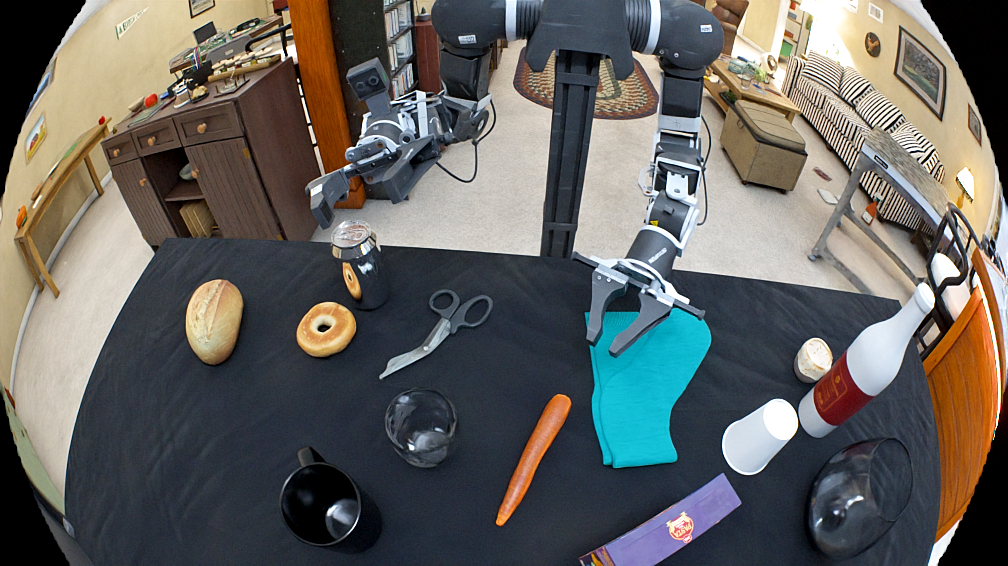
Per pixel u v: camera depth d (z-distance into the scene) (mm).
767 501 406
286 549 372
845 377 379
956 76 785
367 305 585
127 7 1763
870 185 2261
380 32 1402
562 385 527
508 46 3868
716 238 1938
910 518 312
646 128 2673
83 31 1113
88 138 1728
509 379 532
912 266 1900
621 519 413
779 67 4717
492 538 402
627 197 2122
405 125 489
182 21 2923
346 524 397
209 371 519
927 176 1250
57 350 1350
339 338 534
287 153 1577
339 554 378
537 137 2511
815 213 2159
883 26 1939
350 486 400
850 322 586
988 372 337
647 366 533
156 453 420
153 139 1229
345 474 347
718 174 2338
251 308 599
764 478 427
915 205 1128
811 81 2956
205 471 419
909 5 879
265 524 388
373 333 575
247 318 586
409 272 650
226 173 1397
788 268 1817
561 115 601
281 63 1349
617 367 536
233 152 1318
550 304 611
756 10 4952
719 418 489
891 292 1727
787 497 405
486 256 673
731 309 607
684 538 284
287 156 1582
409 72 1830
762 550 364
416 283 635
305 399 504
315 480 373
